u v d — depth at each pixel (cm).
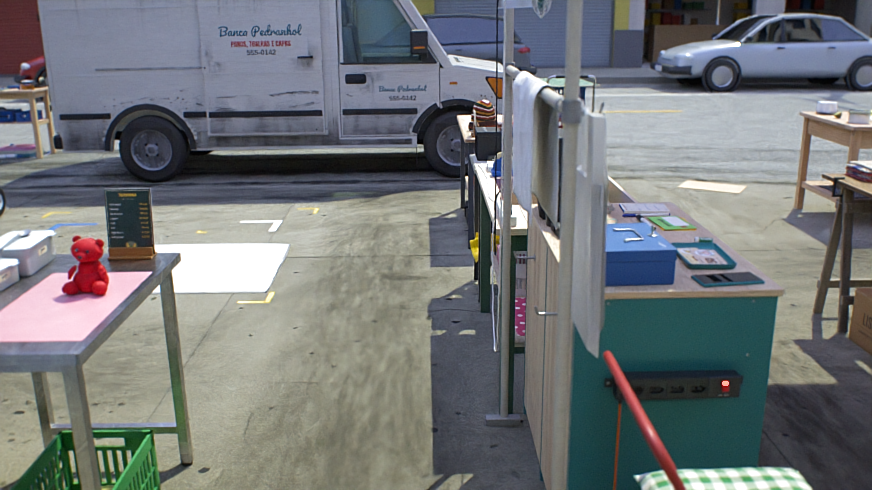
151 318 407.2
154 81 708.7
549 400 230.4
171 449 283.7
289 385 332.3
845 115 579.6
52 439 269.3
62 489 251.6
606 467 200.5
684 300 188.2
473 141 497.9
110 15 692.1
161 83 709.3
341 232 563.1
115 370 347.5
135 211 250.2
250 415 307.6
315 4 688.1
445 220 592.0
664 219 248.6
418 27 699.3
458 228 569.8
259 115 714.0
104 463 255.6
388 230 566.8
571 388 194.2
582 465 200.2
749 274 195.3
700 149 880.7
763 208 617.3
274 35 695.1
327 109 718.2
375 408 312.2
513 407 311.7
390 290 444.6
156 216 614.4
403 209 626.5
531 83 196.1
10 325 197.3
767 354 192.5
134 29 695.8
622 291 187.3
